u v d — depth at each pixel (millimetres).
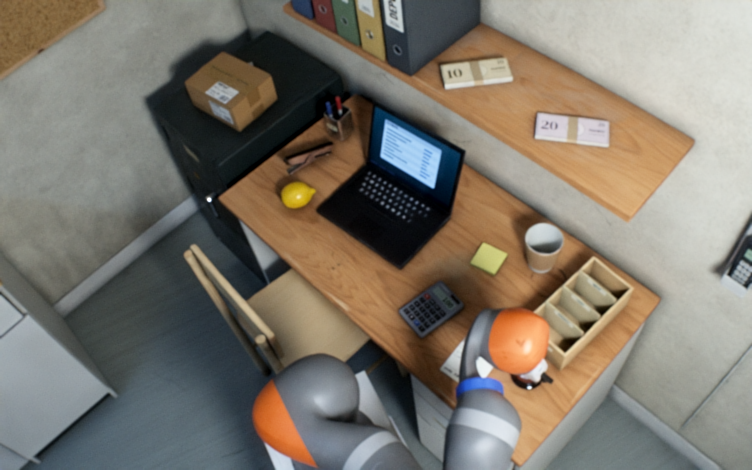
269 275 2440
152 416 2434
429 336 1694
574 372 1591
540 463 1905
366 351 2501
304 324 2074
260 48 2350
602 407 2264
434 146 1801
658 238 1564
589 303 1685
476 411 1187
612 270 1741
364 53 1529
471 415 1187
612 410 2253
